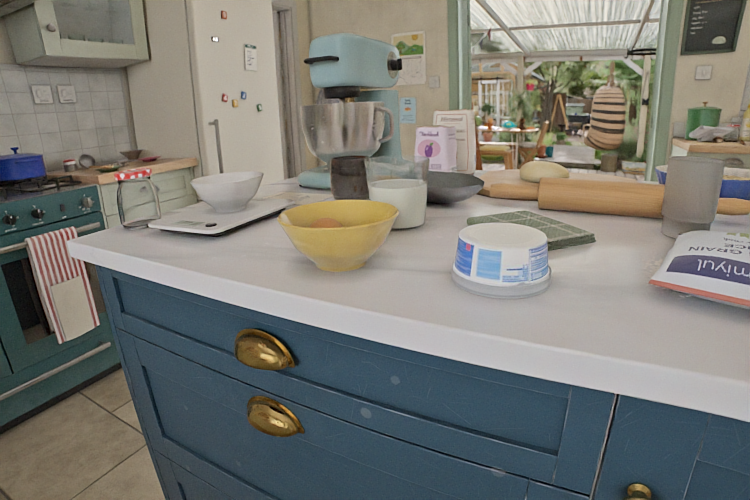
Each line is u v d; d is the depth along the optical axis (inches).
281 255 21.21
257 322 20.98
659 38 105.51
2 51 68.18
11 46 69.17
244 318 21.41
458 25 121.21
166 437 30.53
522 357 12.60
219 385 23.98
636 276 16.66
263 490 25.92
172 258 21.42
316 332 18.71
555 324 13.34
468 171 42.60
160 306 25.33
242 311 20.84
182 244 23.82
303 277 18.26
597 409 13.44
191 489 31.08
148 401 29.84
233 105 86.13
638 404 12.70
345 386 19.27
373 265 19.35
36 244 54.82
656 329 12.51
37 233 57.02
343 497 22.01
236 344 20.79
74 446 54.73
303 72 145.58
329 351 19.10
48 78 74.67
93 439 56.15
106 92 85.37
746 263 13.47
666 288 15.35
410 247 21.62
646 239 21.31
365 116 36.43
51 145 76.87
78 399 64.98
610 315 13.64
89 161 80.65
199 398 26.27
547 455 14.87
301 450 22.48
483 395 15.85
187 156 85.11
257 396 22.24
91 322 63.14
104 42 72.67
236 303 18.40
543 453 14.94
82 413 61.60
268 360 19.68
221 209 28.09
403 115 138.20
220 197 26.91
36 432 57.37
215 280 18.69
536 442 15.29
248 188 27.54
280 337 20.46
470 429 16.52
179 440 29.89
